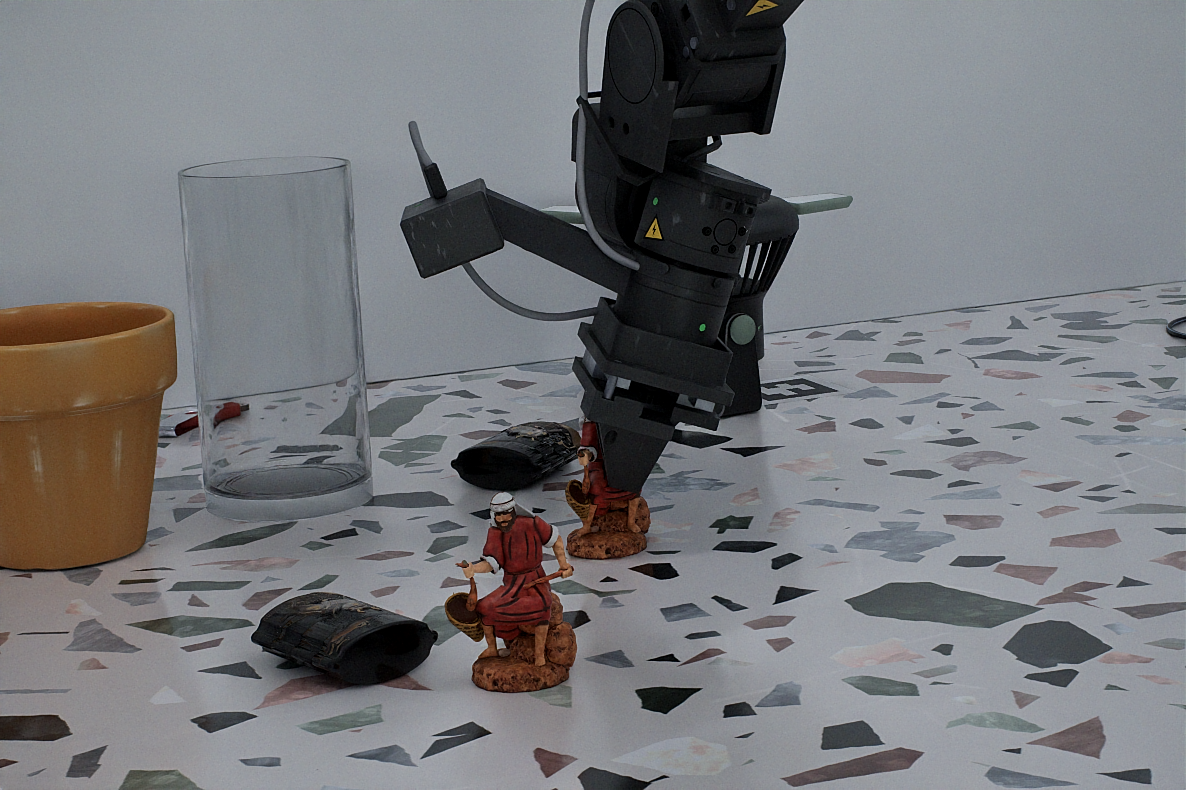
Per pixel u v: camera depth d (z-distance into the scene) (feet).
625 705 3.388
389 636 3.527
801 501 4.463
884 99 6.172
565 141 5.853
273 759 3.240
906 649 3.572
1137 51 6.444
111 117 5.419
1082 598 3.778
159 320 4.385
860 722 3.270
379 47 5.632
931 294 6.326
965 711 3.292
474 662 3.544
